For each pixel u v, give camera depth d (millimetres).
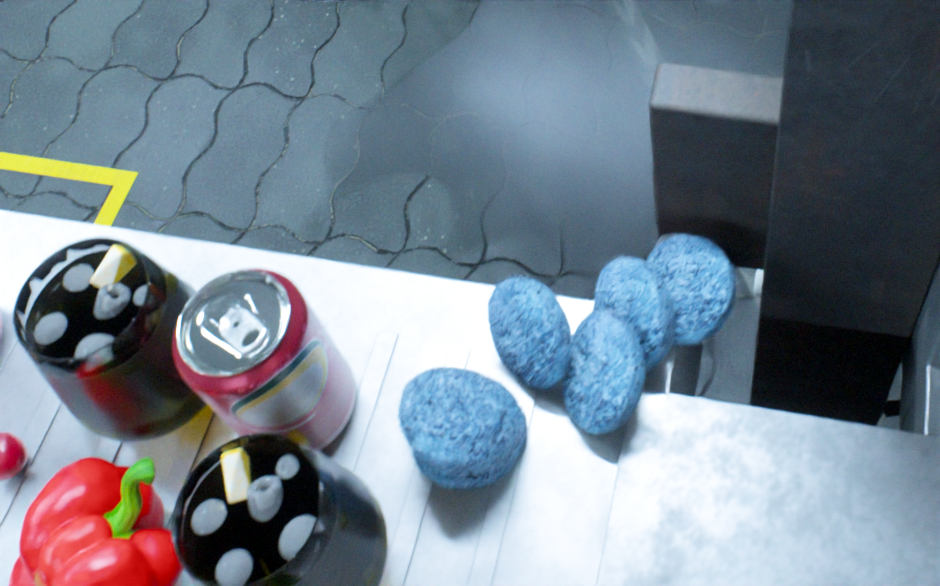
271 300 565
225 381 541
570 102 1731
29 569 545
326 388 597
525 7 1847
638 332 636
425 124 1712
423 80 1762
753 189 670
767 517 604
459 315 683
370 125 1713
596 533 606
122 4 1868
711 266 661
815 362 797
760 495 611
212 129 1714
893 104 536
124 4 1868
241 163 1676
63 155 1691
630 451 627
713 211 700
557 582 591
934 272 673
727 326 1506
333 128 1711
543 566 596
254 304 564
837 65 520
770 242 667
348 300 691
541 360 630
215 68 1784
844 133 563
